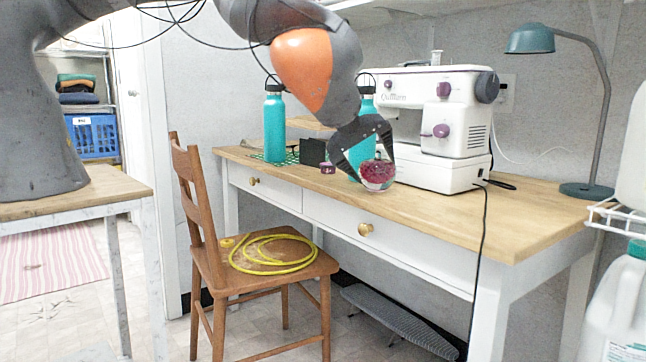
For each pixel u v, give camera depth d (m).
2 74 0.694
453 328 1.398
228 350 1.451
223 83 1.589
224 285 1.036
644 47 0.867
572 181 1.020
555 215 0.758
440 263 0.743
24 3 0.704
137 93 2.083
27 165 0.738
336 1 1.222
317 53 0.638
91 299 1.786
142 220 0.833
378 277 1.693
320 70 0.648
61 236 2.507
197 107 1.542
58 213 0.718
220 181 1.664
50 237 2.489
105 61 2.824
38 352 1.429
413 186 0.971
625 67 0.899
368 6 1.134
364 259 1.755
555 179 1.054
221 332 1.057
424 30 1.336
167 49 1.434
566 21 0.985
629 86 0.898
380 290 1.693
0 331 1.548
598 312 0.700
